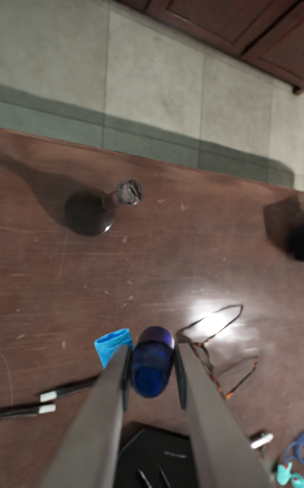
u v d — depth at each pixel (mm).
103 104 1260
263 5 1176
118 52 1280
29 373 362
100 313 404
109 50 1260
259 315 561
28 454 367
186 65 1455
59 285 375
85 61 1213
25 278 355
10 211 343
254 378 564
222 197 500
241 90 1641
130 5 1279
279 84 1790
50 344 373
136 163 419
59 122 1175
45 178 360
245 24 1281
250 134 1692
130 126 1326
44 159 358
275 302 582
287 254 592
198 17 1255
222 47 1437
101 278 402
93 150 388
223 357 521
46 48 1137
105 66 1255
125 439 433
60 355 380
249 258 539
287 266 594
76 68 1196
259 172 1743
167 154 1428
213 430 69
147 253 435
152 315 445
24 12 1094
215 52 1538
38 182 356
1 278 342
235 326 531
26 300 357
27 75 1110
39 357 367
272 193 561
